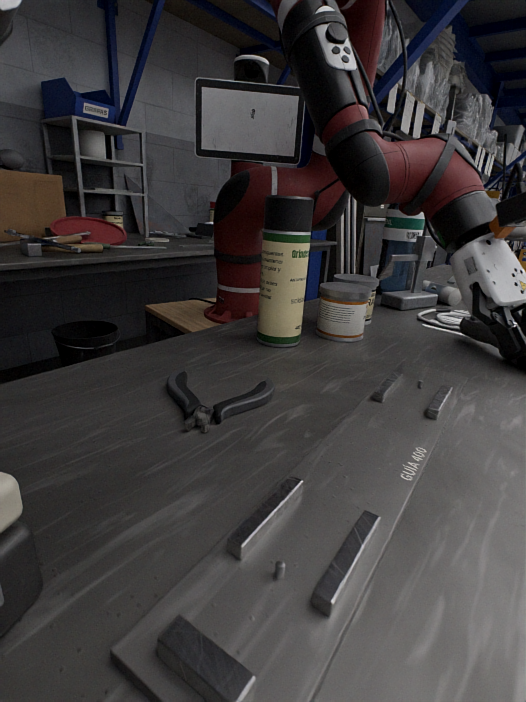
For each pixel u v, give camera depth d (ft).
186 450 1.048
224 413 1.193
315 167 2.867
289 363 1.670
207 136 3.045
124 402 1.268
